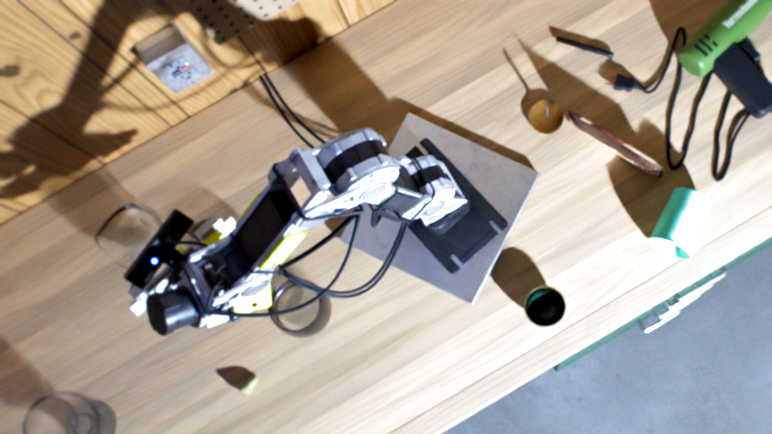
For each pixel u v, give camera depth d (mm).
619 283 1491
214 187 1562
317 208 1101
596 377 2352
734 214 1503
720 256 1491
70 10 1186
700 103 1544
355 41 1601
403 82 1581
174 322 1236
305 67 1597
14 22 1150
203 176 1567
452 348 1485
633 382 2344
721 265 1522
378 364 1487
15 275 1551
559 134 1547
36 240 1561
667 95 1550
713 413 2318
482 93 1569
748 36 1563
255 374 1495
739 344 2348
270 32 1488
